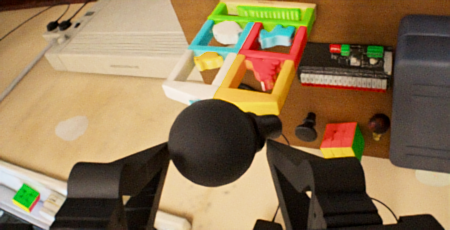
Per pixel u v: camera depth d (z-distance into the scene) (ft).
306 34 1.503
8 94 4.214
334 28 1.646
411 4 1.409
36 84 4.176
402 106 1.413
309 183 0.434
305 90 2.015
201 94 1.336
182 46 3.274
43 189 3.020
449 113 1.342
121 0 4.344
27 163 3.231
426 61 1.230
